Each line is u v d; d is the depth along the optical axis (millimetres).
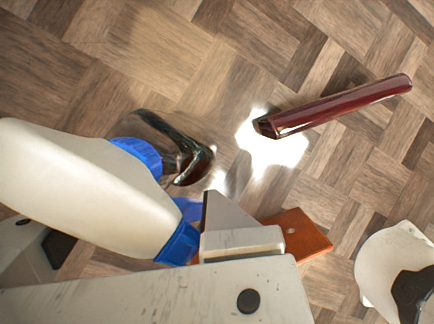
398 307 354
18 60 267
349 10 376
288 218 364
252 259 73
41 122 281
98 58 288
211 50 325
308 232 311
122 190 83
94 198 80
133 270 335
